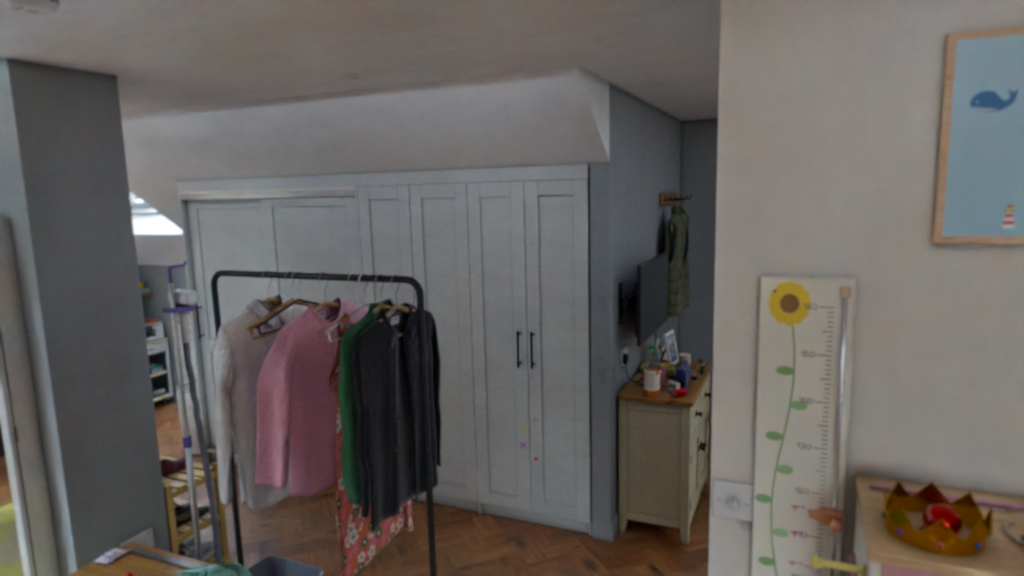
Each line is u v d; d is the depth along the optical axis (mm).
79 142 2494
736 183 1363
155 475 2846
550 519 3630
